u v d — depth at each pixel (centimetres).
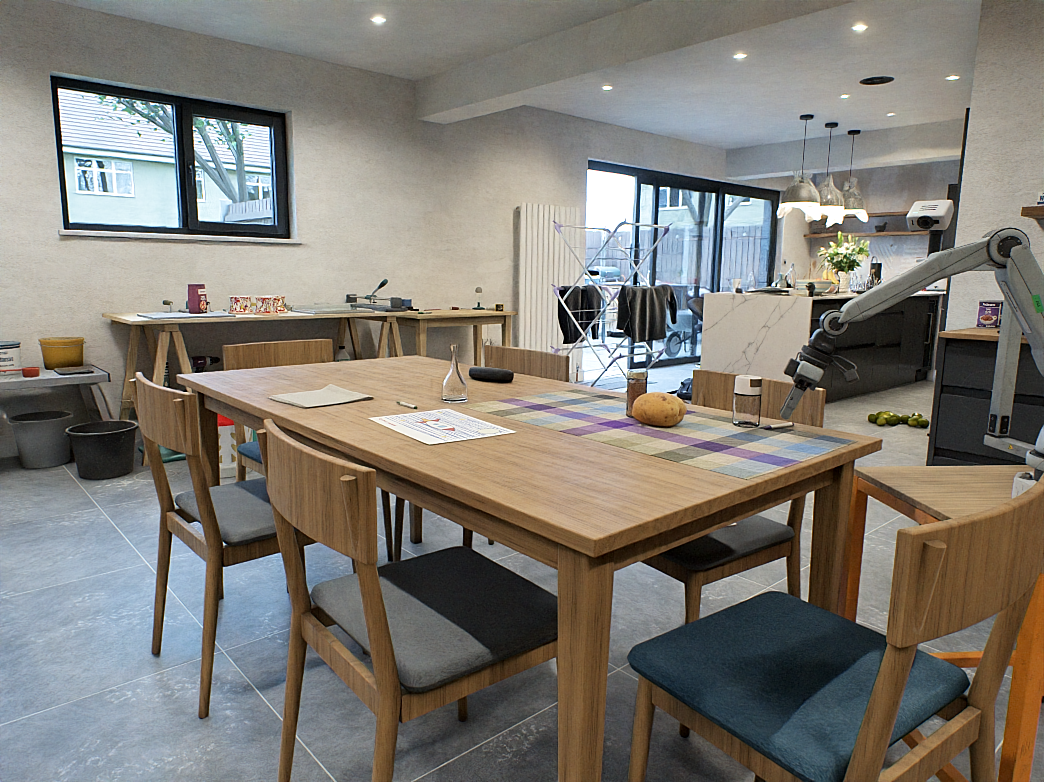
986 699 111.4
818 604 156.2
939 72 501.6
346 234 524.1
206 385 204.3
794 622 130.4
